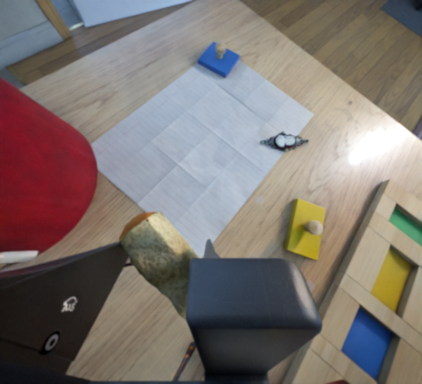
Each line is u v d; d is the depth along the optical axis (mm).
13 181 126
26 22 1020
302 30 1538
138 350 173
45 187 149
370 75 1483
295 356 187
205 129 254
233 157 247
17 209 135
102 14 1231
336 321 192
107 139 230
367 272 212
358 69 1485
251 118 270
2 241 138
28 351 69
